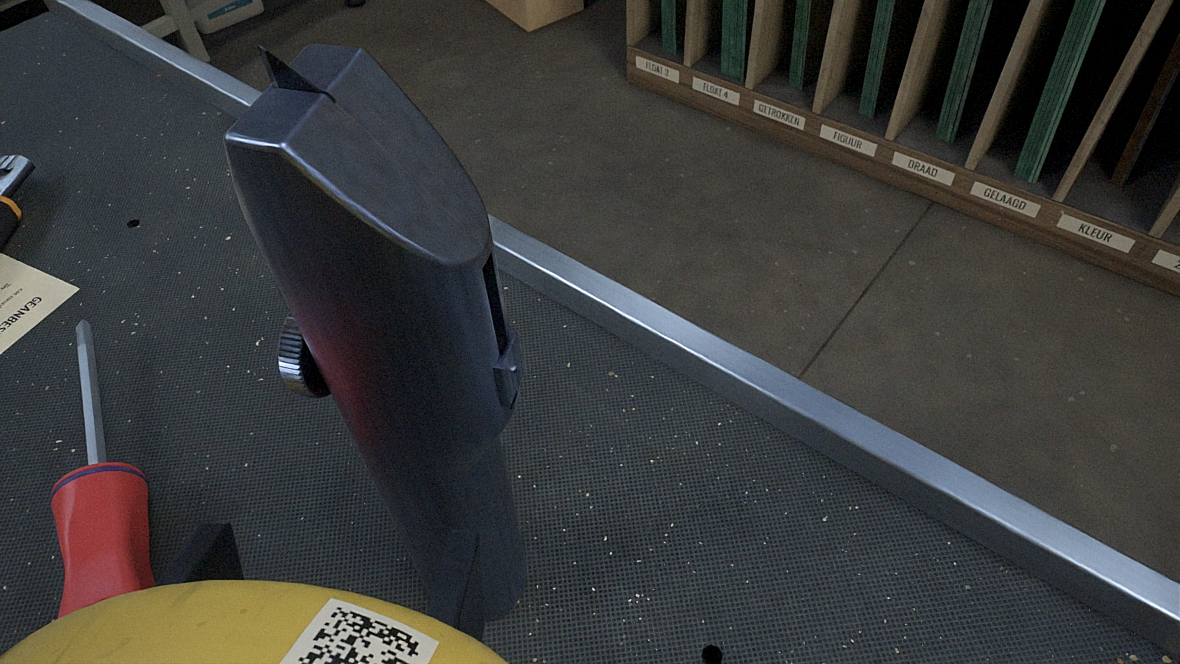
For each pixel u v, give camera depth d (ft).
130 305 1.037
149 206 1.171
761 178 5.428
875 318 4.562
